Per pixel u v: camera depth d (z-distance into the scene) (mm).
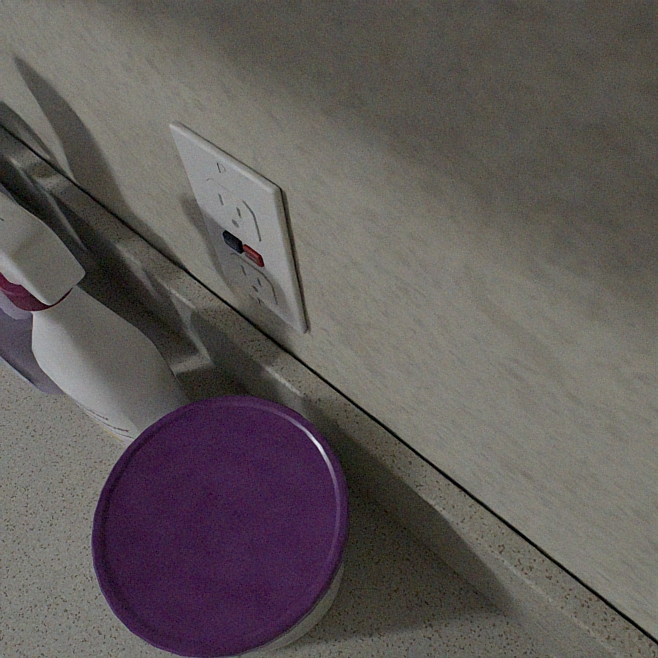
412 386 293
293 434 337
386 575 412
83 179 465
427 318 235
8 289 288
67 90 347
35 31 317
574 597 307
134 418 378
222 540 309
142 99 281
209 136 258
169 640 285
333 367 357
